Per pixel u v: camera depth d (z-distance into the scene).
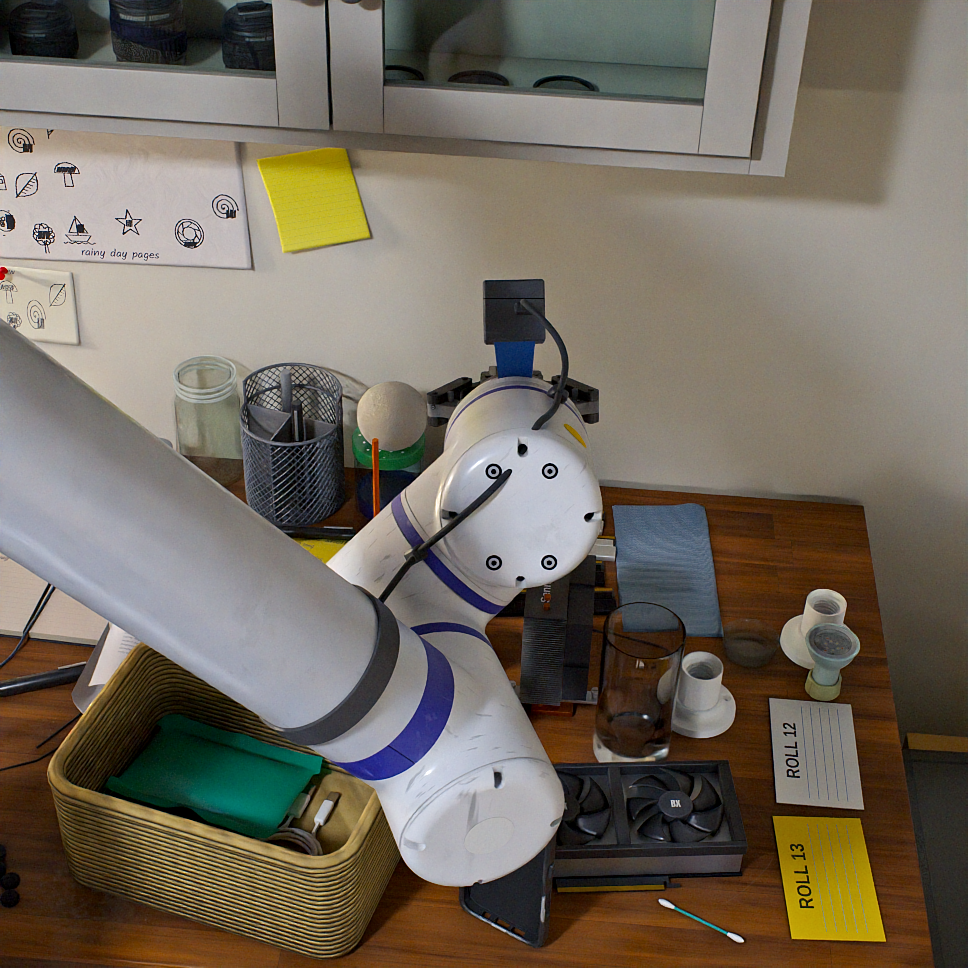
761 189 1.557
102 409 0.737
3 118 1.379
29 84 1.338
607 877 1.354
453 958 1.291
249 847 1.221
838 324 1.642
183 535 0.761
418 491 1.023
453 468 0.986
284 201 1.606
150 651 1.388
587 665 1.423
